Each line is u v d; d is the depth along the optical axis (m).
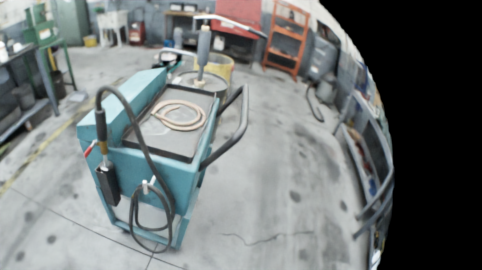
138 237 1.250
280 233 1.204
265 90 2.591
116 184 0.754
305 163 1.619
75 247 1.207
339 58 2.081
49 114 2.254
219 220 1.303
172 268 1.115
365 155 1.396
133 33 3.777
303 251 1.096
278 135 1.885
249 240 1.195
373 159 1.351
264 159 1.658
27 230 1.278
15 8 1.428
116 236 1.257
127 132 0.623
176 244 1.006
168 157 0.573
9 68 1.857
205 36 0.882
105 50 3.999
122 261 1.150
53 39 1.913
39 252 1.176
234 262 1.112
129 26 3.703
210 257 1.145
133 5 3.535
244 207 1.357
